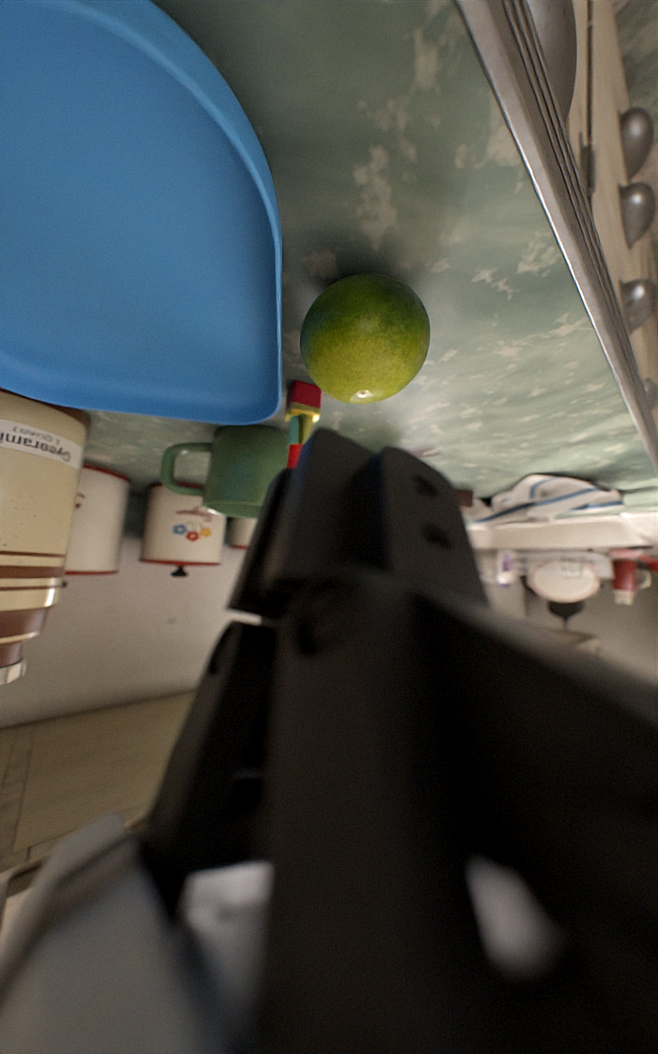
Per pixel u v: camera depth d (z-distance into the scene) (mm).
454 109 82
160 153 92
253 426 262
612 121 366
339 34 71
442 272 126
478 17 68
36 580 227
